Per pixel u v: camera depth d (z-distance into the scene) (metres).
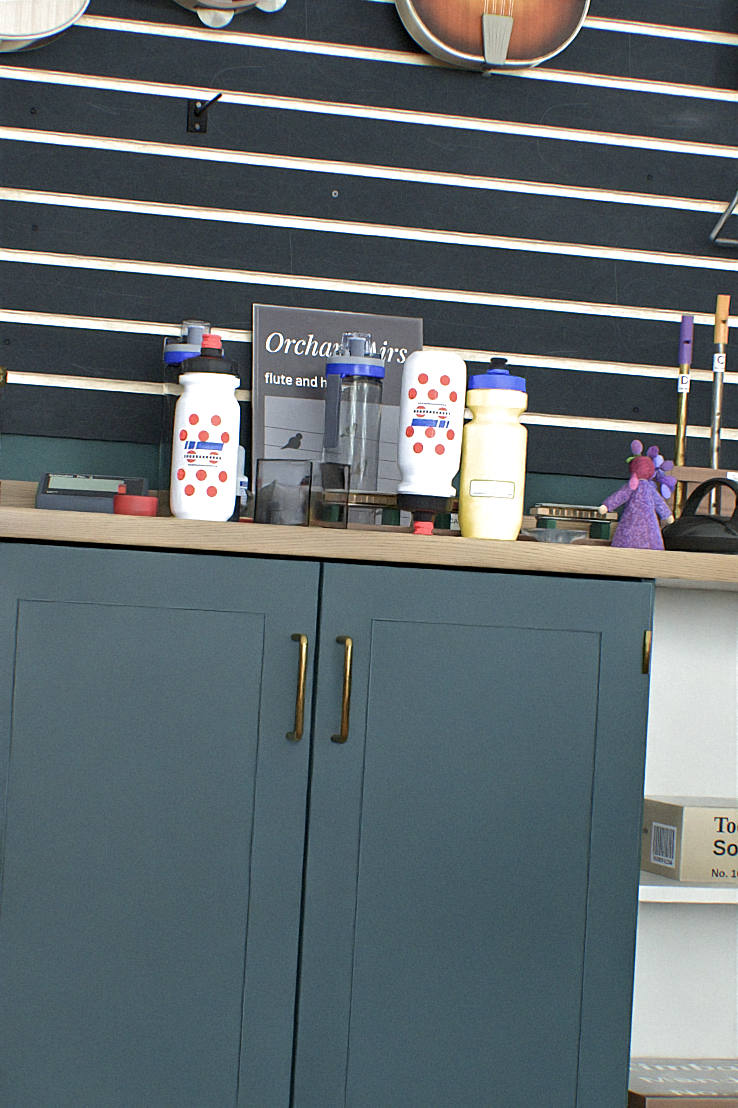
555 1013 3.275
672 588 3.847
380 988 3.215
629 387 3.838
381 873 3.217
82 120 3.627
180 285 3.661
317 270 3.714
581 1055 3.283
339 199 3.724
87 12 3.631
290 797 3.187
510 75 3.794
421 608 3.234
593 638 3.294
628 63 3.843
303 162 3.725
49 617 3.111
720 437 3.890
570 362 3.829
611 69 3.836
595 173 3.827
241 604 3.174
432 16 3.658
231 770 3.168
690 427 3.878
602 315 3.828
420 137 3.757
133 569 3.139
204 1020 3.156
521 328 3.794
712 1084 3.519
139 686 3.139
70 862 3.115
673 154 3.860
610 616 3.300
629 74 3.843
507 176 3.791
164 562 3.149
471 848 3.248
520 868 3.265
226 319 3.678
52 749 3.111
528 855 3.268
